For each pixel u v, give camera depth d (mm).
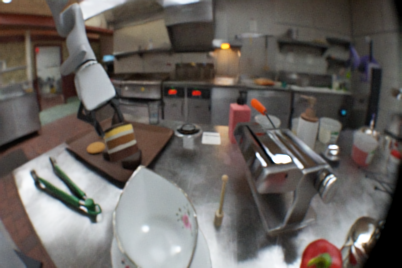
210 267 156
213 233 229
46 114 3841
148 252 176
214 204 298
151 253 175
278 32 2136
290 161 186
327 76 1456
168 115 2322
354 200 138
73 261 147
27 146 1916
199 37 2529
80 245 181
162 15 2880
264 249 170
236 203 289
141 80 2663
